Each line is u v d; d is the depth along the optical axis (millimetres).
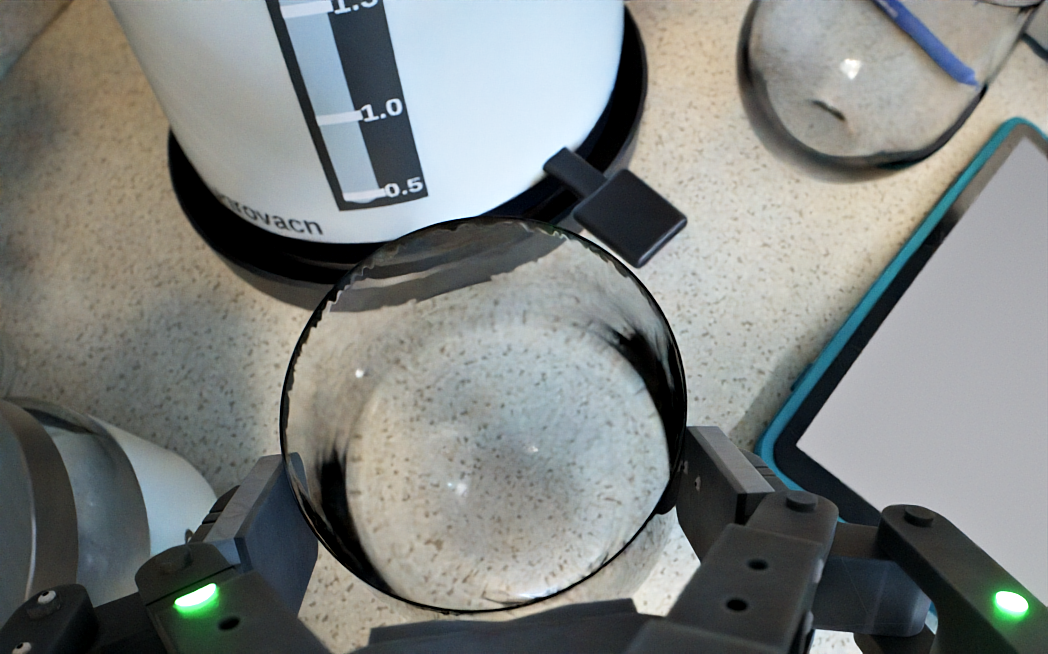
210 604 54
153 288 157
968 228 260
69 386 147
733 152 232
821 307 249
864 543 108
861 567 104
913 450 254
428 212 159
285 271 161
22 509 80
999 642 83
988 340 265
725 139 230
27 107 117
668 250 226
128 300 153
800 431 238
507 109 139
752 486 109
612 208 180
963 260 259
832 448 242
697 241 230
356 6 84
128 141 142
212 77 87
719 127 229
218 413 172
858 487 247
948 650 93
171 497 132
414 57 105
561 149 173
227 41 79
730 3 225
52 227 134
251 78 91
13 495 78
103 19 123
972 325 262
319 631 191
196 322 165
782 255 242
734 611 68
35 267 134
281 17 78
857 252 253
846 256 251
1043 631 85
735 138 232
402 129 123
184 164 141
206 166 120
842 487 245
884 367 248
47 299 138
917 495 256
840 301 252
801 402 238
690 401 233
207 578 64
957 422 261
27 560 81
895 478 252
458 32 105
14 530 79
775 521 97
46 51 115
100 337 150
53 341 142
